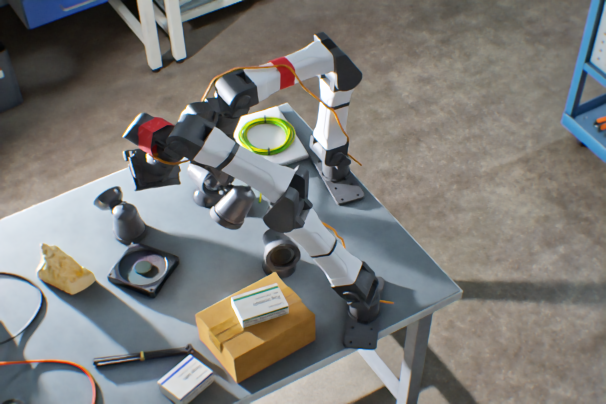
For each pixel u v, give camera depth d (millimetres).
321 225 2136
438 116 3796
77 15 4239
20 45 4126
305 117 3809
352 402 3027
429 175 3607
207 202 2523
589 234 3415
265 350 2168
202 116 2171
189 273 2404
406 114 3807
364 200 2536
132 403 2179
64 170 3667
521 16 4165
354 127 3769
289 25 4156
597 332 3159
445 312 3228
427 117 3794
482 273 3323
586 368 3075
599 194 3529
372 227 2480
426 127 3761
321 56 2209
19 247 2466
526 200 3520
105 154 3713
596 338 3145
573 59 3988
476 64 3978
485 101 3843
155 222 2507
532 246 3389
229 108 2194
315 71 2230
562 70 3947
